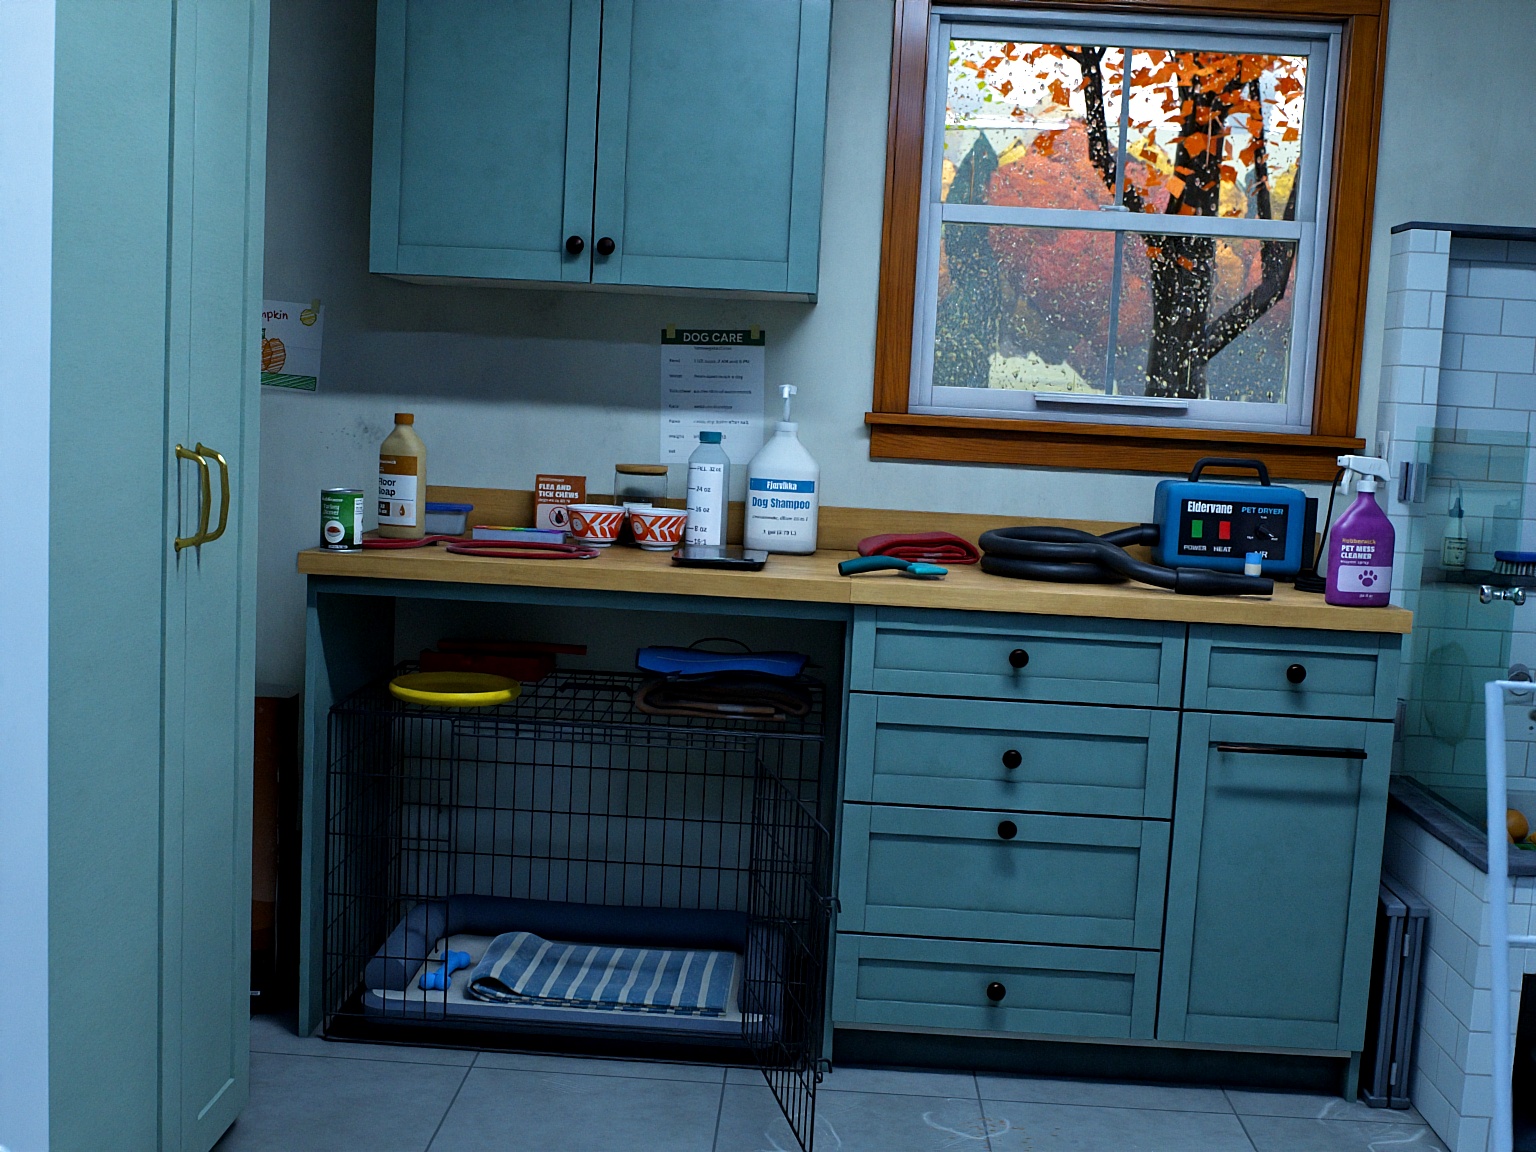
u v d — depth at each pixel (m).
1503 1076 1.265
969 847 3.097
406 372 3.640
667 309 3.605
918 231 3.569
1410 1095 3.147
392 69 3.261
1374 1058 3.108
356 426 3.656
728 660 3.253
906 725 3.078
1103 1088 3.148
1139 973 3.101
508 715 3.684
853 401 3.610
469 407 3.643
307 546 3.687
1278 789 3.064
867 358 3.600
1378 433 3.536
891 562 3.126
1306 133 3.611
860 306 3.589
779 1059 3.168
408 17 3.257
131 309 2.187
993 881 3.101
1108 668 3.053
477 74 3.263
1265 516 3.382
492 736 3.112
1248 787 3.066
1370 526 3.016
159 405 2.298
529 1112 2.922
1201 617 3.010
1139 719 3.053
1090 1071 3.195
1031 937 3.102
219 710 2.596
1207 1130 2.982
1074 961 3.103
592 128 3.258
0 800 1.794
